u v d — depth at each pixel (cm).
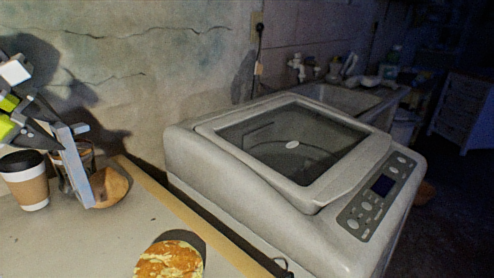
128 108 80.8
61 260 41.1
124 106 79.7
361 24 191.5
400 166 69.9
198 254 36.4
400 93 143.8
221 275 40.2
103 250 43.1
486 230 178.4
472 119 261.9
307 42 142.7
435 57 341.8
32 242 43.9
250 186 52.8
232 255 43.3
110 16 69.3
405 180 65.1
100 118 75.6
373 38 212.1
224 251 44.0
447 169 246.4
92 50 68.7
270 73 126.8
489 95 246.0
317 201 49.0
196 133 65.5
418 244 164.6
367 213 53.0
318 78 164.6
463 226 180.7
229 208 58.7
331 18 153.9
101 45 69.9
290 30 127.9
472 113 267.1
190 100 97.6
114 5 69.2
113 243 44.4
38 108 41.2
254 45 114.0
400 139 189.0
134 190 57.2
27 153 48.8
